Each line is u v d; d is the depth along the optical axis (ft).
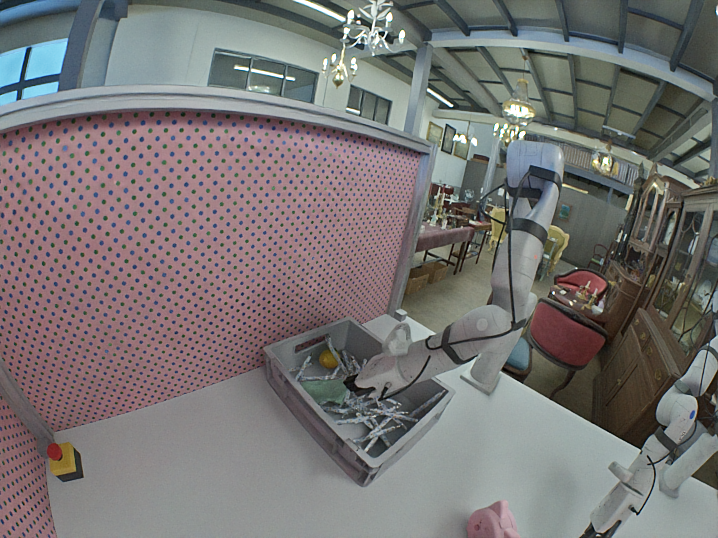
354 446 1.385
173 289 1.488
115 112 0.811
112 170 0.949
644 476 0.591
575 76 7.006
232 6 6.382
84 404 1.095
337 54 11.704
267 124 1.507
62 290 0.895
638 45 2.798
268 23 8.354
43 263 0.762
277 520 1.089
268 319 2.193
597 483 1.202
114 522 0.608
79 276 0.972
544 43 5.239
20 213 0.571
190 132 1.192
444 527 1.136
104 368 1.210
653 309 4.201
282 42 9.451
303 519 1.134
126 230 1.134
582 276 9.430
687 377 0.703
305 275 2.305
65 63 1.744
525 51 6.764
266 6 6.606
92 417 1.153
